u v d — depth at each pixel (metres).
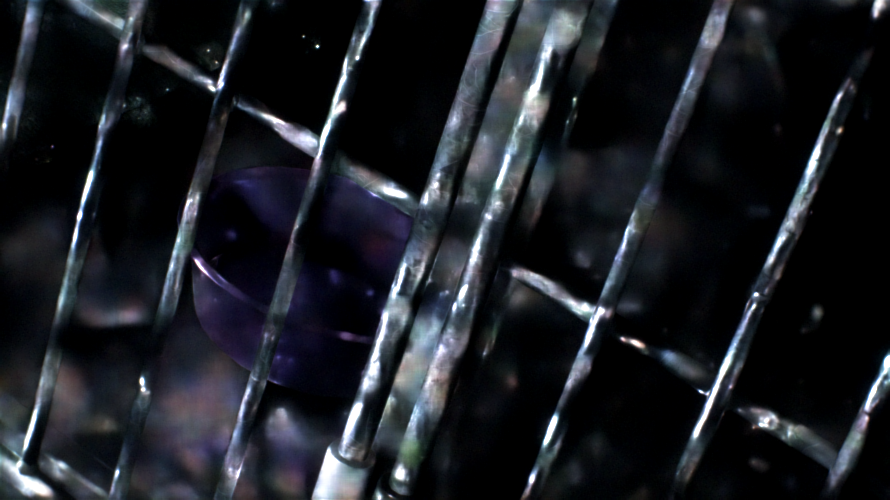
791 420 0.555
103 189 0.913
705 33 0.529
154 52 0.640
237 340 0.812
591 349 0.575
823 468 0.891
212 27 1.029
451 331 0.597
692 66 0.533
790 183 0.819
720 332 0.844
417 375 0.626
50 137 0.893
